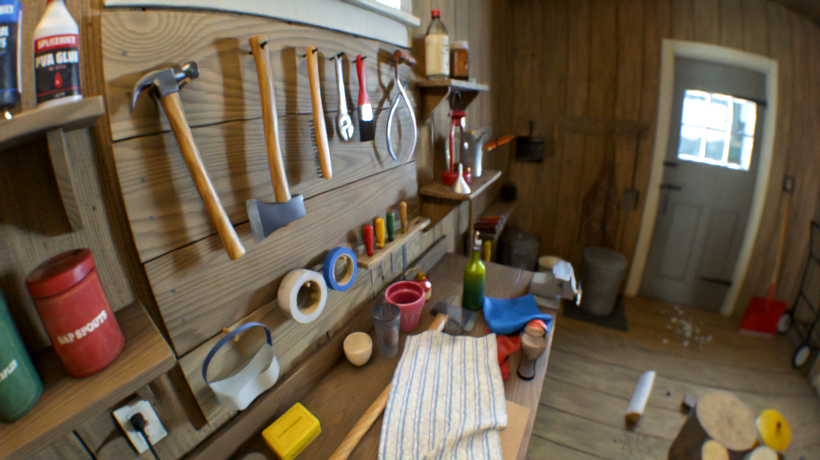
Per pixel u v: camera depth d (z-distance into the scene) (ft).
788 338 4.432
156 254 1.428
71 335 0.796
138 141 1.273
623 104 6.894
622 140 7.162
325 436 2.161
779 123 4.305
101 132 1.143
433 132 4.299
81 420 0.701
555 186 8.576
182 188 1.520
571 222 8.578
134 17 1.113
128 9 1.114
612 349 6.237
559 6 7.046
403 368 2.697
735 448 2.326
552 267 9.075
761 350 4.643
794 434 2.166
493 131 6.859
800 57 3.239
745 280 5.750
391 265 3.445
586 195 8.084
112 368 0.925
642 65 6.321
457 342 3.045
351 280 2.710
